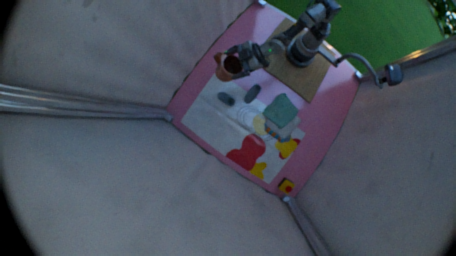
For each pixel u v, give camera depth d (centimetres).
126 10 23.0
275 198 71.2
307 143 77.7
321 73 78.8
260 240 30.9
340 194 47.1
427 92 22.8
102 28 20.1
